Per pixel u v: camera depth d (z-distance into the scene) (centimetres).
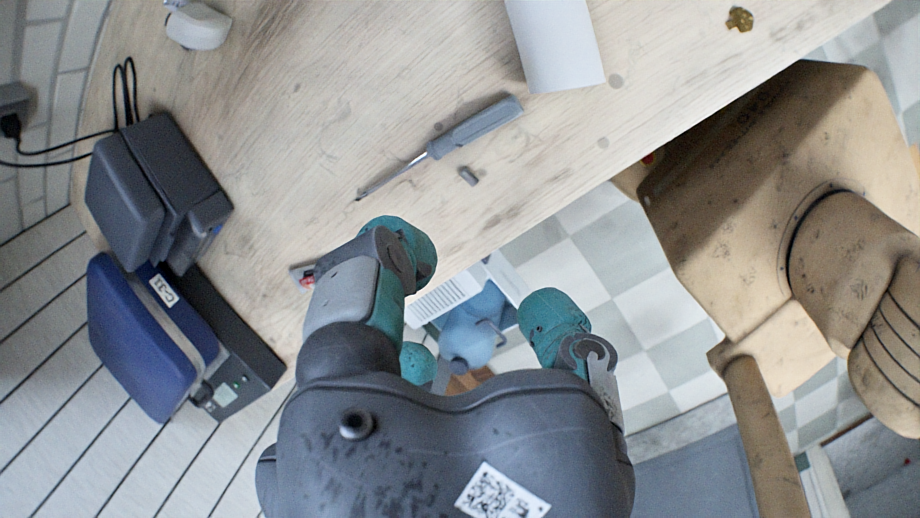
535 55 24.9
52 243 52.2
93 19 30.9
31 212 45.5
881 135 22.0
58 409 42.0
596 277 138.2
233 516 63.0
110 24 33.5
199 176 41.0
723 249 34.7
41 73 28.7
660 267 130.0
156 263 42.0
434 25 30.0
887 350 16.1
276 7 30.9
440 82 32.7
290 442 6.6
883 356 16.4
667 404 161.7
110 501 42.4
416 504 5.8
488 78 31.6
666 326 141.3
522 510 6.2
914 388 13.2
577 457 6.4
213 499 61.7
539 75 25.7
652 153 87.8
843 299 22.1
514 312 139.9
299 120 37.3
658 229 45.7
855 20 17.3
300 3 30.4
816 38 20.2
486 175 36.3
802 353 37.6
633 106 29.8
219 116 38.8
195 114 39.3
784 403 146.3
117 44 35.3
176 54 35.2
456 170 36.7
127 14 32.5
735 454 122.9
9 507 25.4
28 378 38.5
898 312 15.5
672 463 144.8
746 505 100.8
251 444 77.0
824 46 71.5
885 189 24.3
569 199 35.7
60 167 47.7
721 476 120.3
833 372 129.7
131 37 34.4
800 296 30.1
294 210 43.3
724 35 23.8
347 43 32.1
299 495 5.8
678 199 44.9
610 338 150.1
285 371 57.6
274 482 8.3
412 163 36.0
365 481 5.9
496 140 34.4
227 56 34.6
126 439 52.5
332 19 31.0
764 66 23.9
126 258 36.2
